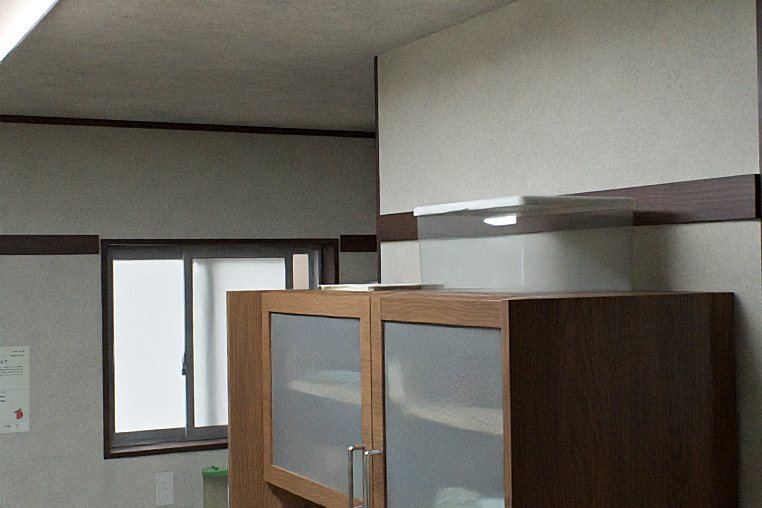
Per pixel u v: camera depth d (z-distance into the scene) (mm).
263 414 2660
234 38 2662
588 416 1643
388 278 2859
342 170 4472
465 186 2522
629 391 1679
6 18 2224
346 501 2253
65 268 3966
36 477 3906
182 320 4303
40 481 3912
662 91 1940
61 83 3251
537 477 1600
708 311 1754
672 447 1715
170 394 4276
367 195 4521
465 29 2516
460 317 1855
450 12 2427
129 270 4213
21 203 3902
